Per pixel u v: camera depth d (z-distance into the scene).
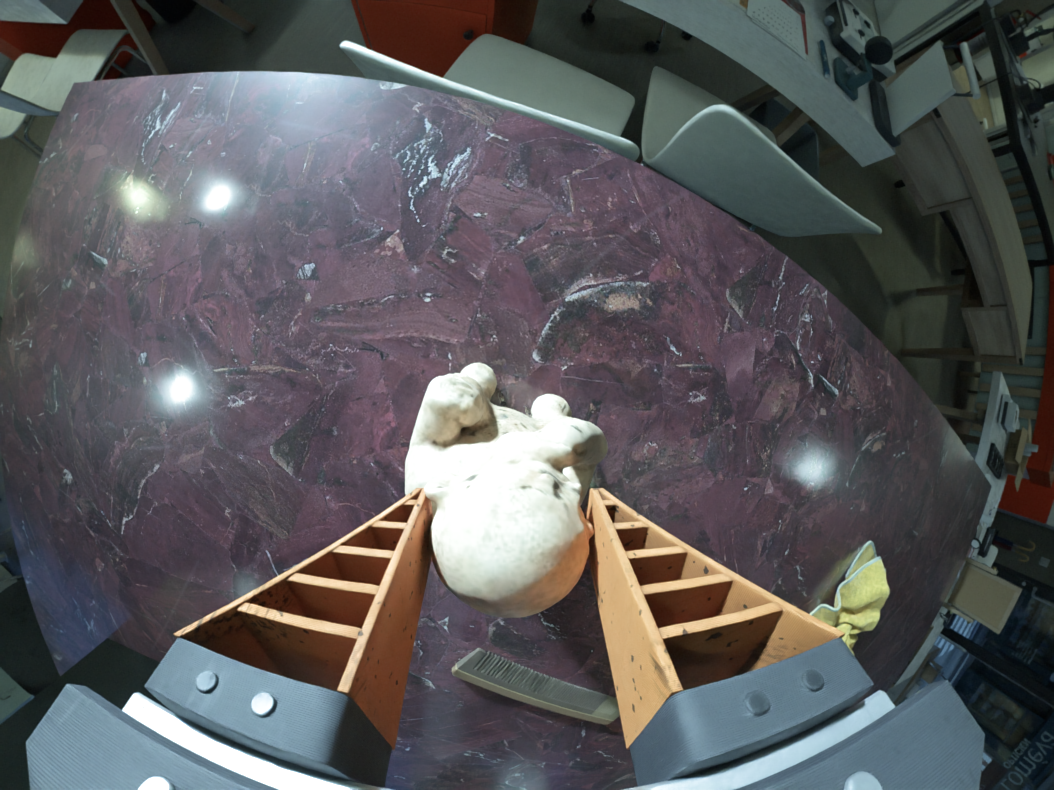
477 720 0.255
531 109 0.307
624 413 0.229
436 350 0.210
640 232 0.215
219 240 0.181
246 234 0.184
